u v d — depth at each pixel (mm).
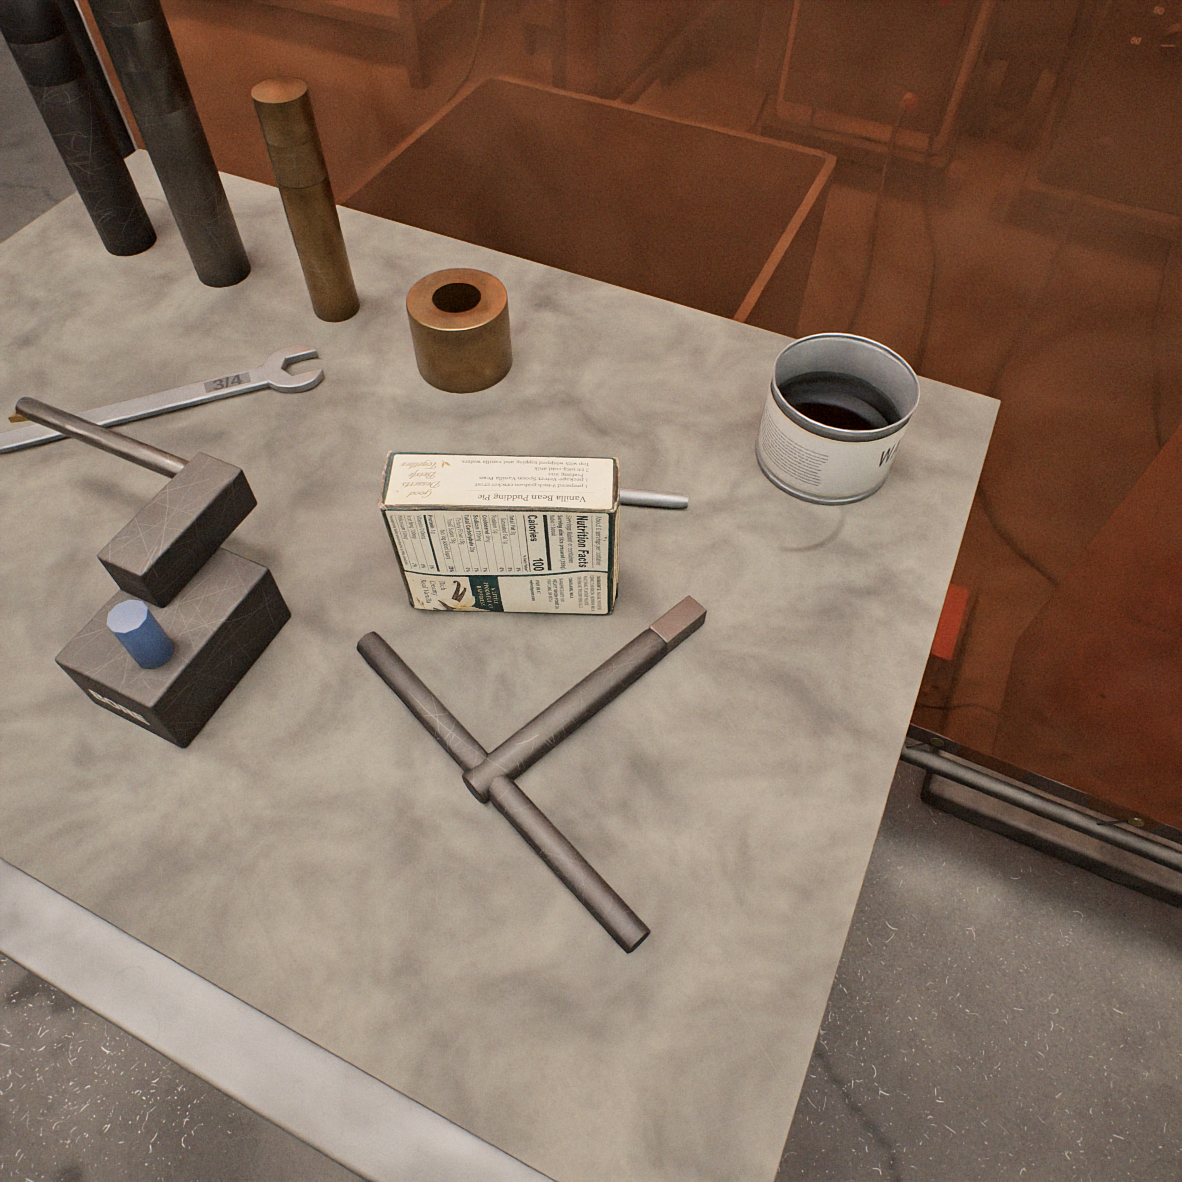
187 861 390
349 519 506
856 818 404
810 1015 356
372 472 527
